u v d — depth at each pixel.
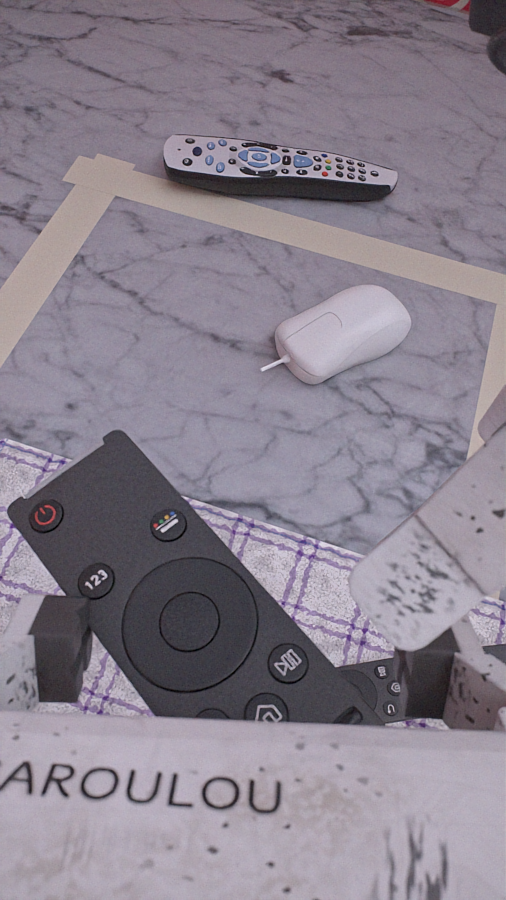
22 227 0.653
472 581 0.128
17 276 0.623
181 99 0.767
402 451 0.564
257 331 0.614
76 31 0.815
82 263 0.637
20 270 0.627
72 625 0.161
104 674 0.456
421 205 0.712
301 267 0.656
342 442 0.564
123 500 0.187
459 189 0.729
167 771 0.114
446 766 0.117
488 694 0.150
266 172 0.676
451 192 0.726
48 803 0.108
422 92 0.809
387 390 0.593
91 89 0.763
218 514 0.519
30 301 0.610
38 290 0.617
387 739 0.122
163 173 0.705
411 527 0.131
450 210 0.712
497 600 0.503
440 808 0.110
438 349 0.620
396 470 0.555
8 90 0.751
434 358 0.614
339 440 0.564
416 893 0.098
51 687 0.163
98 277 0.630
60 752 0.117
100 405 0.563
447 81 0.824
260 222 0.681
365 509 0.535
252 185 0.677
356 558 0.511
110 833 0.104
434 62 0.841
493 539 0.123
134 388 0.574
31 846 0.102
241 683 0.163
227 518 0.518
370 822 0.107
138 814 0.107
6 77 0.762
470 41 0.870
